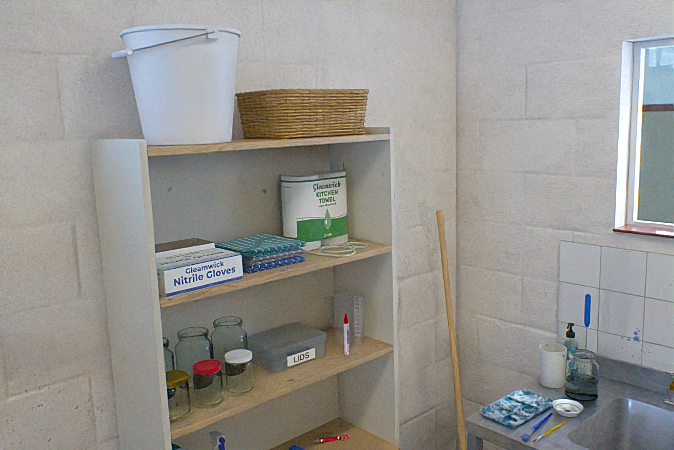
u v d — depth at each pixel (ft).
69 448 5.108
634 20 6.368
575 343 7.197
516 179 7.658
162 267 4.599
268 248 5.289
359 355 6.063
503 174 7.790
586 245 7.055
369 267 6.416
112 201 4.740
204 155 5.620
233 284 4.901
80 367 5.108
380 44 7.094
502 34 7.529
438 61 7.807
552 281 7.483
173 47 4.444
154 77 4.524
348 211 6.542
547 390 6.759
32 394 4.865
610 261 6.870
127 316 4.827
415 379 8.163
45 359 4.909
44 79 4.697
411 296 7.913
